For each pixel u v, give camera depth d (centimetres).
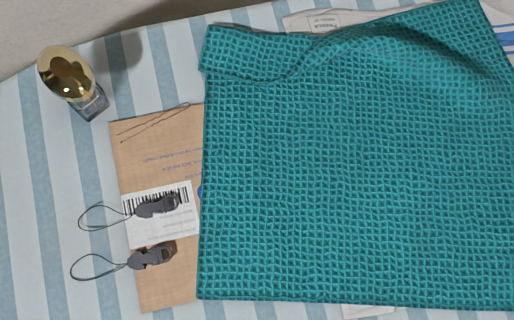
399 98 49.3
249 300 43.7
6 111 47.8
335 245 45.4
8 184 46.0
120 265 44.6
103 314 43.5
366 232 45.8
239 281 44.0
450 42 51.1
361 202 46.5
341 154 47.6
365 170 47.3
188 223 45.4
